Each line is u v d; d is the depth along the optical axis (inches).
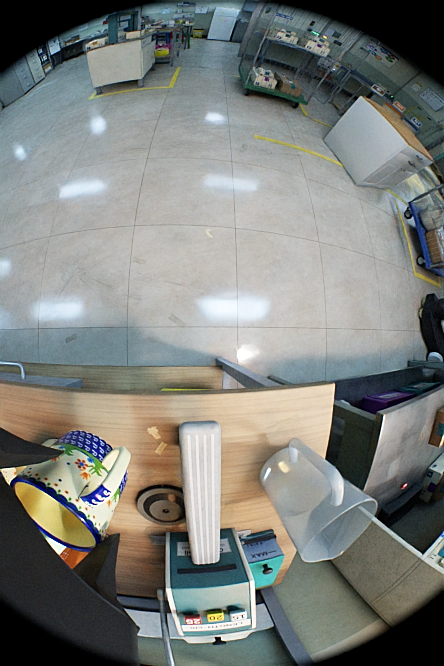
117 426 10.63
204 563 7.90
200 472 7.94
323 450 12.62
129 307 43.02
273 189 48.25
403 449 16.49
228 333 46.18
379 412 16.30
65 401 10.14
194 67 44.43
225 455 11.55
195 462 7.91
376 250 53.94
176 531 11.02
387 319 54.16
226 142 46.39
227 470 11.57
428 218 46.56
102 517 3.97
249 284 46.92
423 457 17.84
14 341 38.07
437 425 17.08
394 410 15.89
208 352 45.52
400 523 15.76
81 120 38.34
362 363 52.15
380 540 9.88
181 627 3.52
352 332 51.47
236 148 46.83
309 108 52.91
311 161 50.82
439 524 9.38
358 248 52.47
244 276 46.76
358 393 43.39
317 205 50.38
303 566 15.92
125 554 10.29
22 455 2.92
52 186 38.71
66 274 40.57
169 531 10.94
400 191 59.79
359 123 33.38
